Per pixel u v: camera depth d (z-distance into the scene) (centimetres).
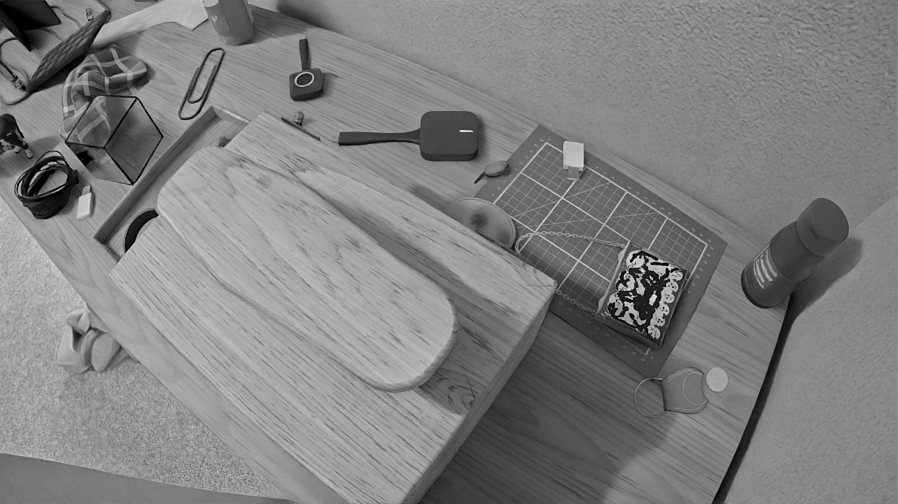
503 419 42.5
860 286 34.5
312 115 58.0
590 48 46.1
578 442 41.3
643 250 47.1
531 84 55.1
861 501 22.7
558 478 40.0
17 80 64.3
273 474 41.0
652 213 50.3
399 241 35.6
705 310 45.7
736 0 32.4
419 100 58.2
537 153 53.9
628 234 49.3
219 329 33.3
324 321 28.6
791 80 34.4
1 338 145.8
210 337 33.1
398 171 53.9
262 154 39.6
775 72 34.9
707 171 48.9
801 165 39.9
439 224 36.1
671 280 45.8
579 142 54.7
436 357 27.5
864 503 22.4
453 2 51.4
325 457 29.5
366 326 28.4
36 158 59.1
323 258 30.3
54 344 144.4
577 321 45.7
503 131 55.7
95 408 134.8
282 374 31.8
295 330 28.5
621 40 43.1
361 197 37.3
